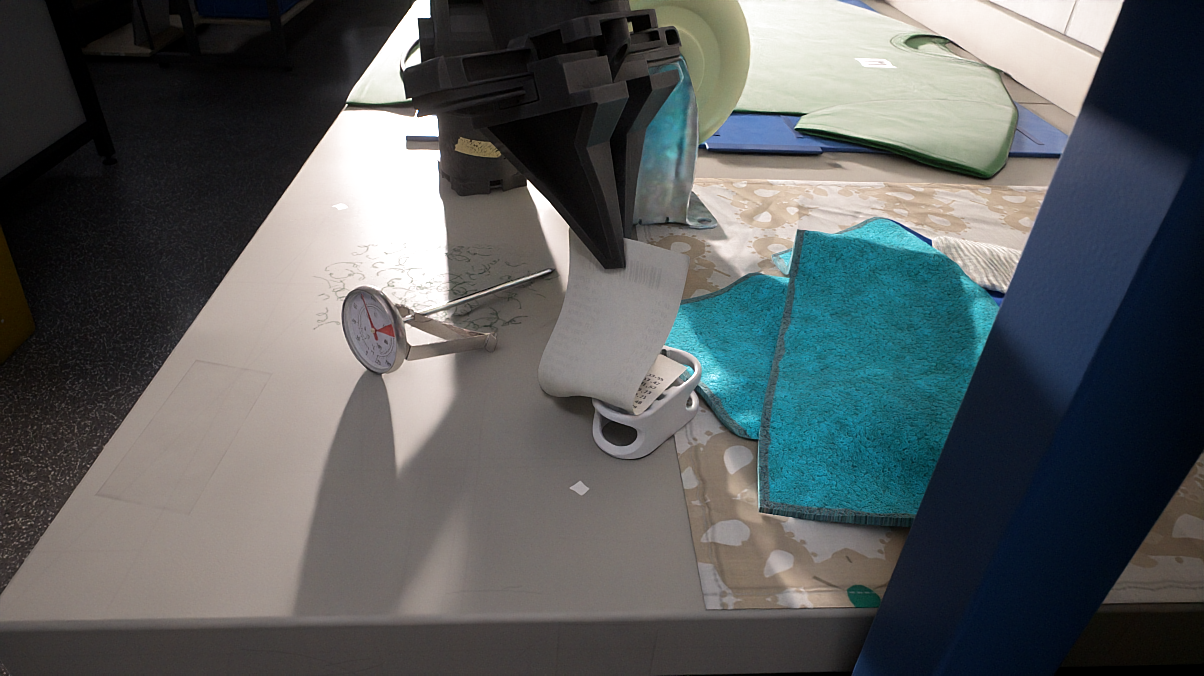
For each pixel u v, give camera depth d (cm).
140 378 177.5
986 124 72.4
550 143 32.3
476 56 26.6
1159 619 29.4
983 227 55.7
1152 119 13.5
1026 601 19.1
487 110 54.1
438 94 25.2
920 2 112.3
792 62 87.5
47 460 154.9
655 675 29.9
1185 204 12.9
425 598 27.8
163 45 386.3
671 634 28.3
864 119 71.8
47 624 26.3
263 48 405.7
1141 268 13.7
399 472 32.9
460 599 27.9
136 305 202.0
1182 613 29.3
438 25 47.8
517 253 49.4
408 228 51.5
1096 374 15.0
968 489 19.3
